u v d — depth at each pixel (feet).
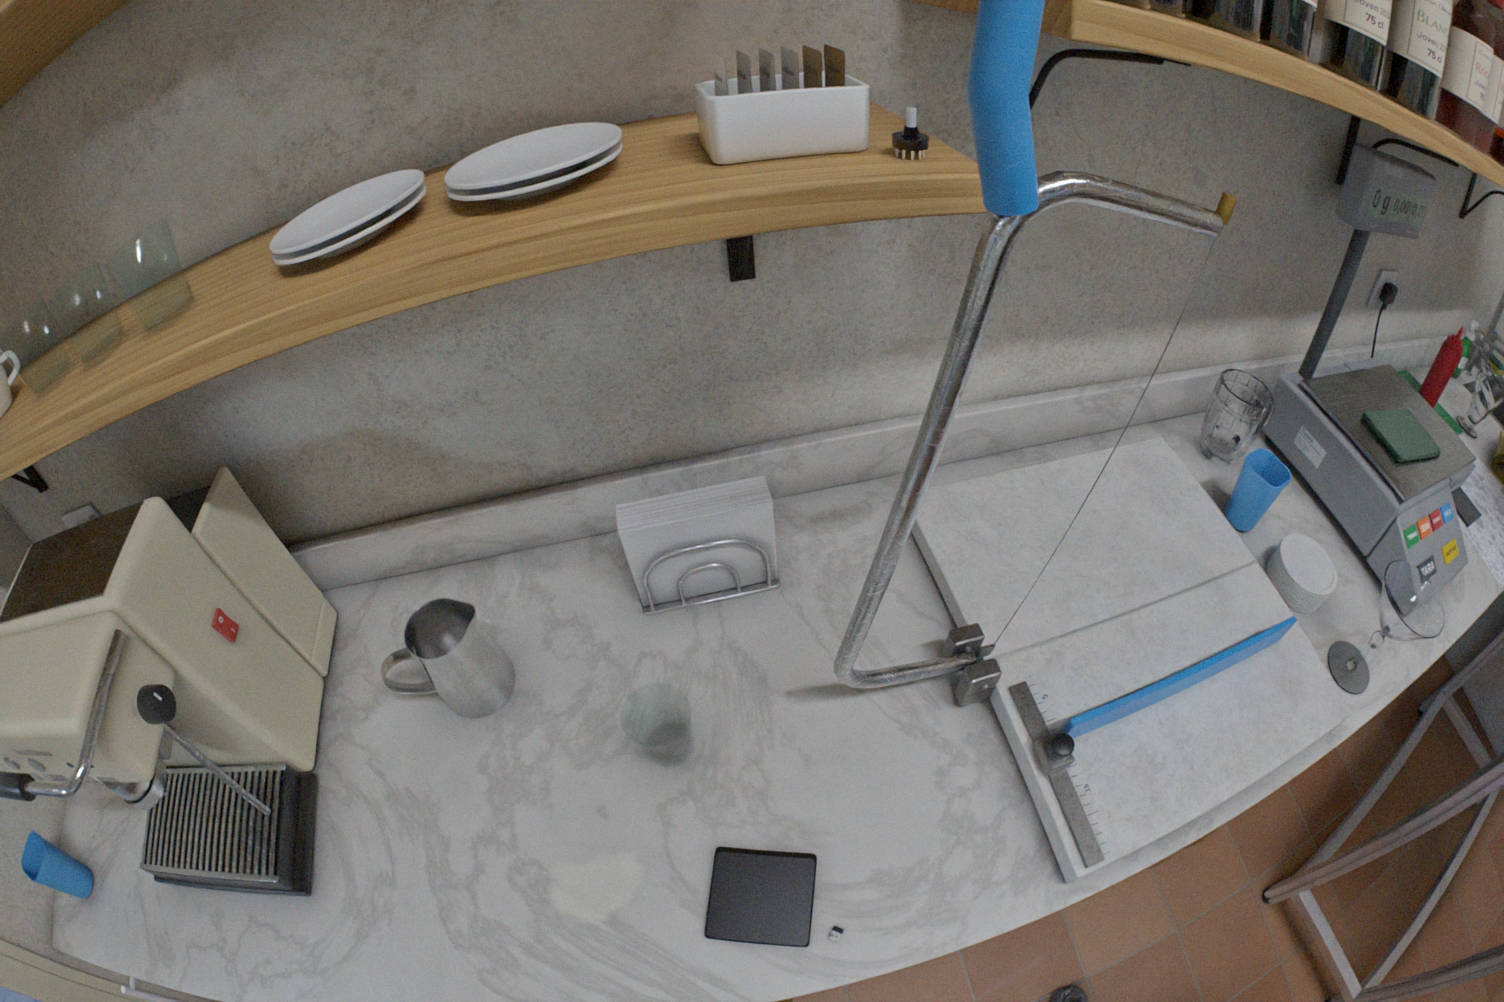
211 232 1.360
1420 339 2.985
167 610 1.277
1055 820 1.575
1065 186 0.822
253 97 1.146
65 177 0.989
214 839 1.473
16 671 0.896
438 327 1.840
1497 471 2.360
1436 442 2.021
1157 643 1.916
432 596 2.394
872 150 1.219
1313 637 1.929
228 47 1.011
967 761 1.842
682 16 1.353
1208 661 1.688
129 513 1.267
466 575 2.458
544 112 1.464
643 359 2.114
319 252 1.023
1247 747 1.603
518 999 1.391
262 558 1.826
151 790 1.242
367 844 1.699
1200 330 2.532
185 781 1.605
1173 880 3.708
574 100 1.461
